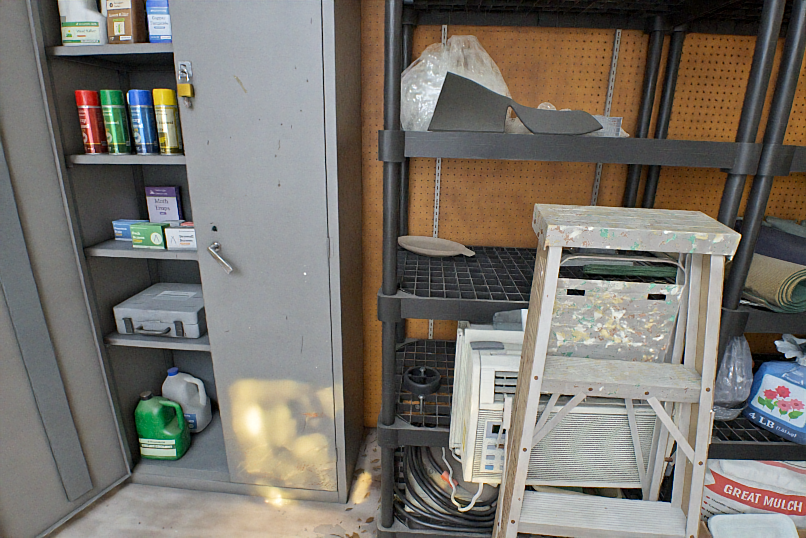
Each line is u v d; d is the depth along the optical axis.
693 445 0.805
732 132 1.473
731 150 0.938
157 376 1.799
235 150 1.175
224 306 1.330
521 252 1.573
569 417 0.958
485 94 1.202
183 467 1.623
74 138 1.309
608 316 0.835
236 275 1.293
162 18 1.164
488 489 1.475
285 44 1.081
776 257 1.281
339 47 1.130
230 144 1.171
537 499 0.866
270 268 1.278
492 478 1.022
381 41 1.465
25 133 1.129
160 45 1.151
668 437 0.887
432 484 1.431
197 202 1.230
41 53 1.140
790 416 1.165
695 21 1.355
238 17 1.068
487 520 1.382
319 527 1.452
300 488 1.547
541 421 0.937
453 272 1.322
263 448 1.497
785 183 1.513
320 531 1.437
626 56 1.425
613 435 0.963
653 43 1.352
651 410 0.938
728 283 1.063
